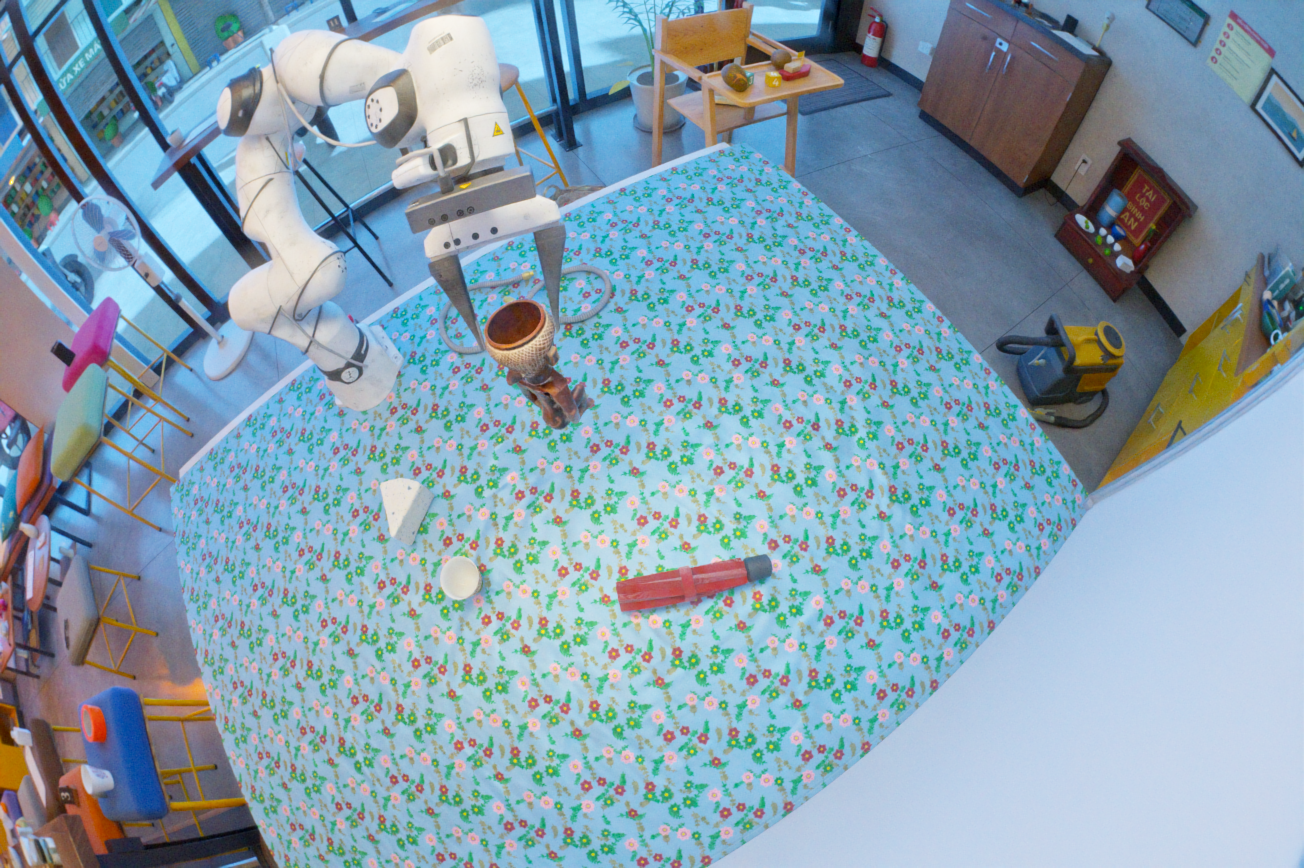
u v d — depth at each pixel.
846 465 0.891
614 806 0.669
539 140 2.385
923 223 2.124
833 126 2.445
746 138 2.362
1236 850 0.075
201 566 0.796
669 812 0.665
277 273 0.608
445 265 0.487
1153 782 0.195
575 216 1.146
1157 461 0.640
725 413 0.932
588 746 0.708
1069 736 0.342
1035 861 0.231
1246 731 0.139
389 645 0.761
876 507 0.859
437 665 0.752
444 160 0.388
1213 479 0.426
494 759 0.693
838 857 0.448
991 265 2.034
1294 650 0.134
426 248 0.471
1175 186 1.460
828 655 0.762
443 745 0.698
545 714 0.727
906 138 2.439
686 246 1.098
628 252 1.092
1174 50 0.997
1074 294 1.995
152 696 1.202
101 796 0.429
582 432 0.918
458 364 0.981
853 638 0.772
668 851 0.638
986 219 2.172
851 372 0.967
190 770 0.989
